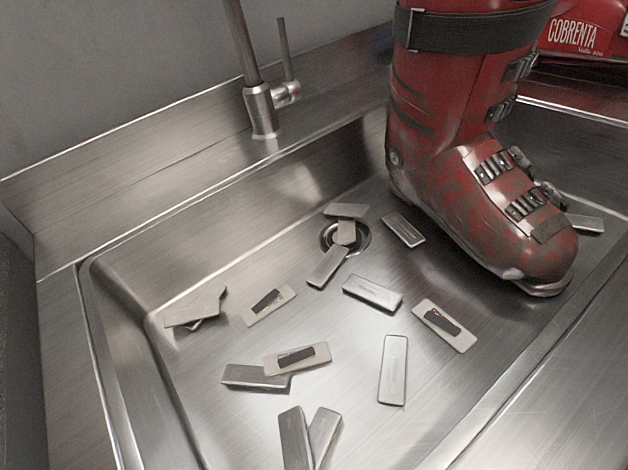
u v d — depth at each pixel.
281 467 0.312
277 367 0.377
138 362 0.347
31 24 0.379
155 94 0.498
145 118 0.476
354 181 0.604
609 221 0.455
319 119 0.557
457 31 0.293
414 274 0.450
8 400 0.277
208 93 0.512
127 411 0.252
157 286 0.466
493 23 0.276
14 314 0.363
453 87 0.340
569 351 0.226
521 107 0.502
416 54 0.347
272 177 0.498
